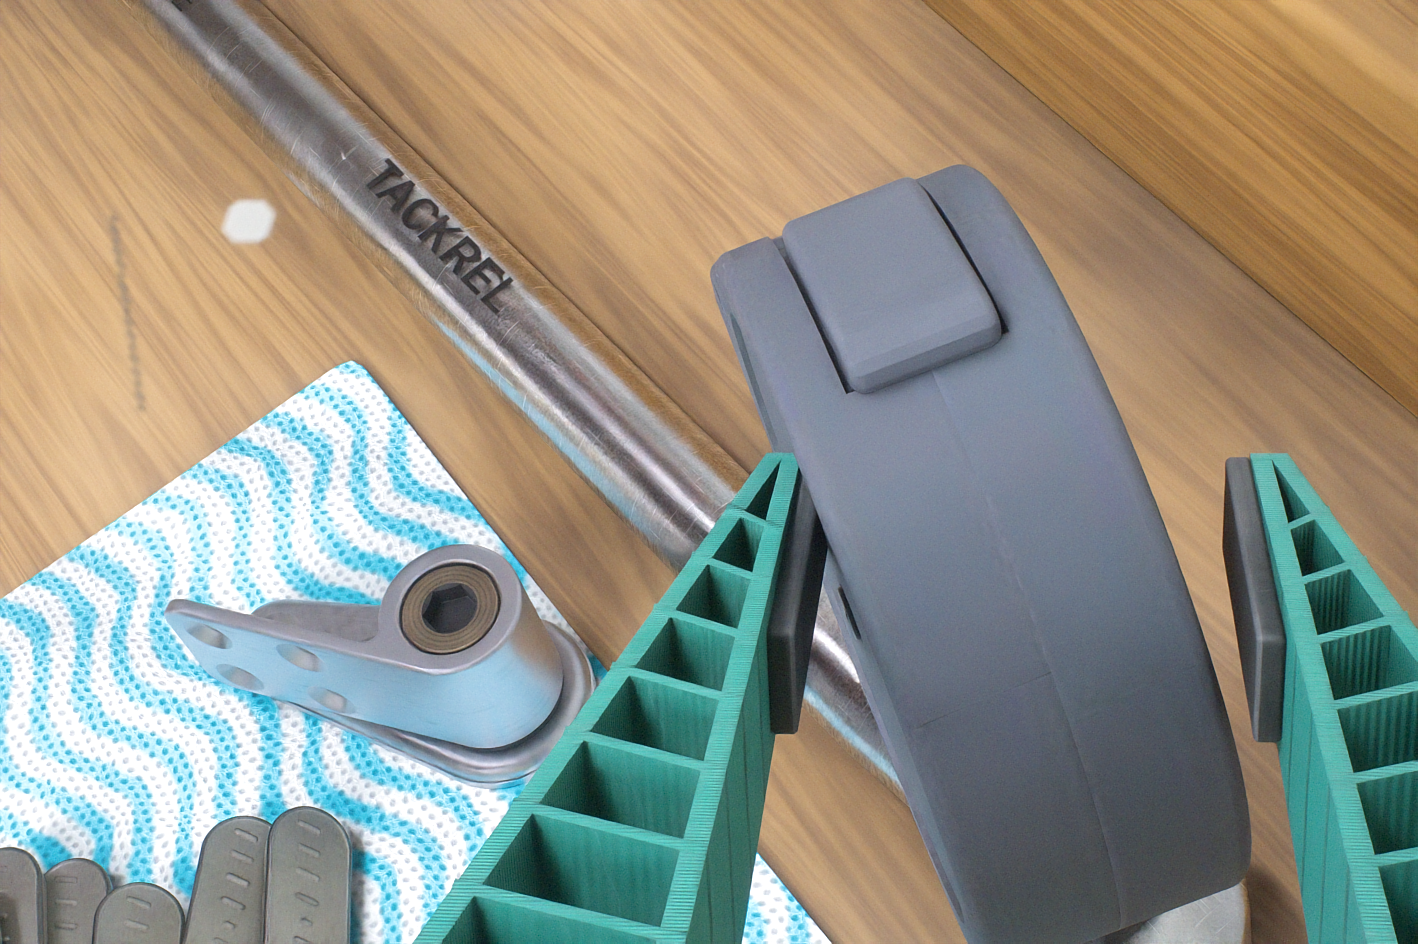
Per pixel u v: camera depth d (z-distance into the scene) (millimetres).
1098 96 441
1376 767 162
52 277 498
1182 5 392
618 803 161
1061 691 181
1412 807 152
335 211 465
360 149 464
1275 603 179
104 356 484
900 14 487
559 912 140
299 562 445
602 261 470
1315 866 157
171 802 424
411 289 451
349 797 417
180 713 433
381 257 457
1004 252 190
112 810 426
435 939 138
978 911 190
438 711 399
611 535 436
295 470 457
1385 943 133
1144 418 425
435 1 517
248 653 408
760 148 476
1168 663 182
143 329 485
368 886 407
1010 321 186
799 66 485
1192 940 352
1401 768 151
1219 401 424
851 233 195
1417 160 360
